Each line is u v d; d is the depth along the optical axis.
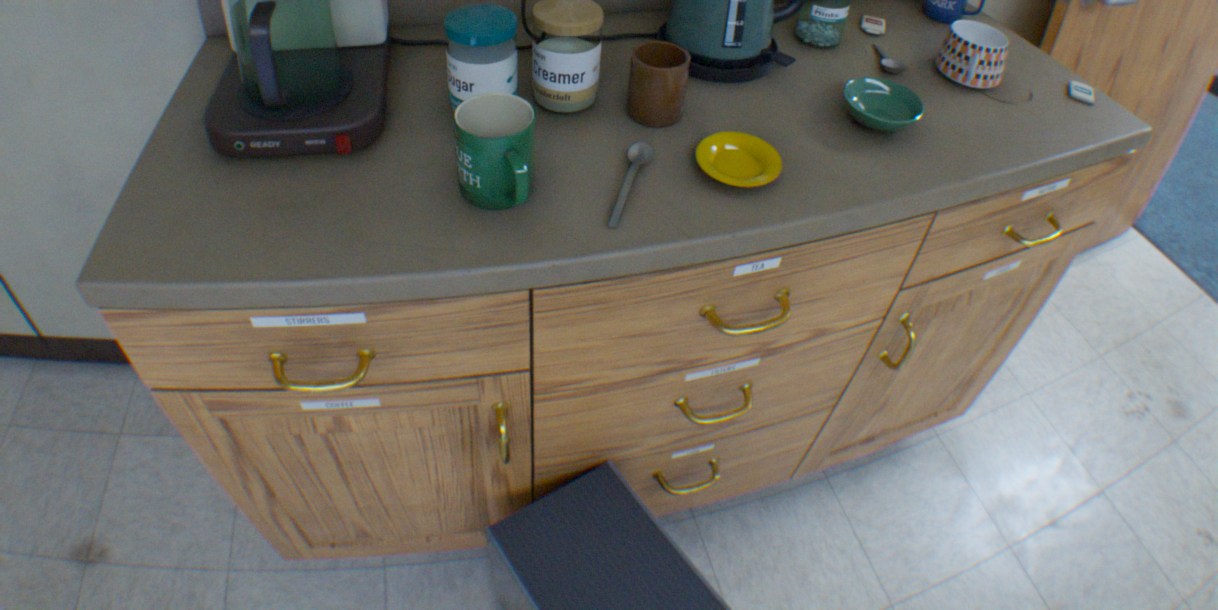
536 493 0.832
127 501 0.947
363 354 0.599
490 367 0.653
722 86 0.871
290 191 0.641
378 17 0.829
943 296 0.813
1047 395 1.220
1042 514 0.953
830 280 0.713
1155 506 0.897
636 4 1.067
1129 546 0.836
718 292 0.670
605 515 0.734
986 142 0.749
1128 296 1.461
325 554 0.844
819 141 0.757
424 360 0.627
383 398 0.648
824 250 0.680
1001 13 1.303
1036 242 0.743
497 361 0.650
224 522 0.958
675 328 0.685
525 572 0.656
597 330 0.657
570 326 0.644
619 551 0.686
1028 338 1.387
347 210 0.624
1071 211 0.811
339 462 0.703
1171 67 1.326
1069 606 0.763
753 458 0.928
